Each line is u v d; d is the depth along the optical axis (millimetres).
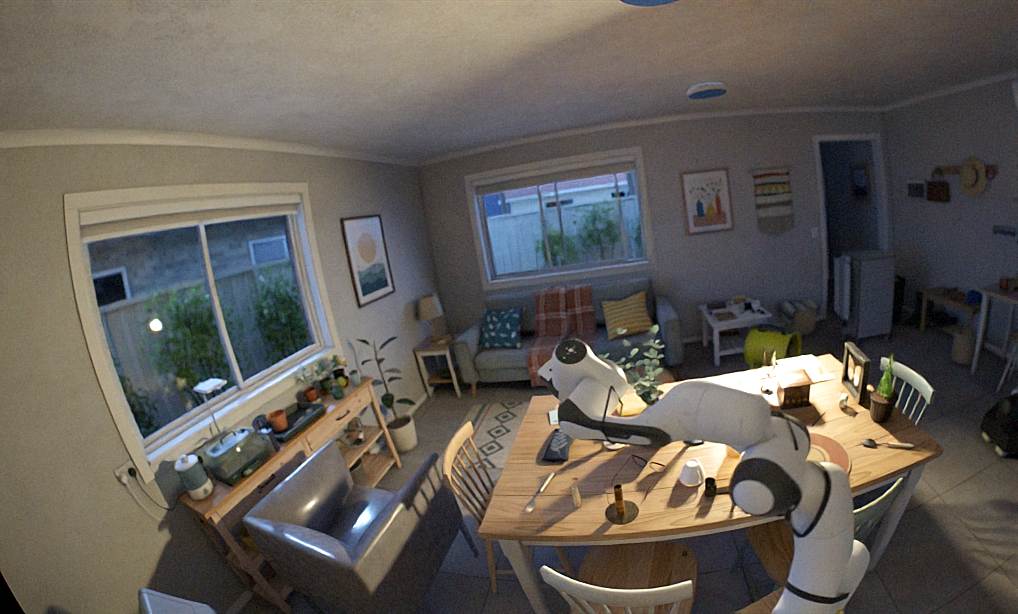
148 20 424
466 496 1302
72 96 377
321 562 793
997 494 844
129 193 871
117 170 795
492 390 3513
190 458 920
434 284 4053
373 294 2892
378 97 1741
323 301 2276
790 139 3460
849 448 968
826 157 4771
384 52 1269
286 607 961
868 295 2828
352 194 2743
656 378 2689
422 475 1285
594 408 708
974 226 2151
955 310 2483
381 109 1941
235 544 888
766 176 3546
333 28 965
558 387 829
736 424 520
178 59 666
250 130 1528
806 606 375
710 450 1185
